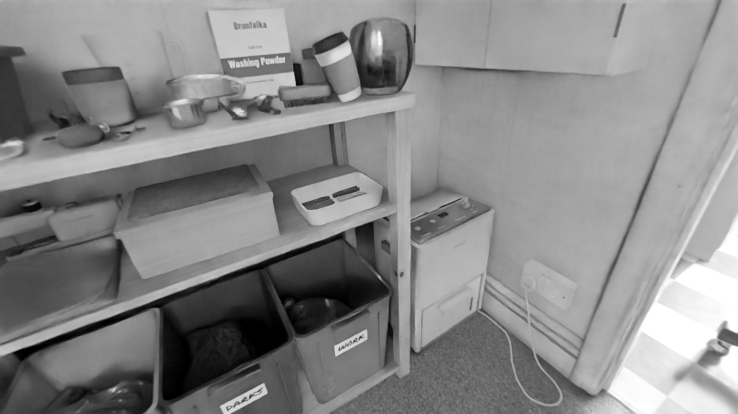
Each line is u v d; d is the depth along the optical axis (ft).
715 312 3.863
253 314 3.336
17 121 1.569
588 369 3.038
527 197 3.131
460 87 3.464
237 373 2.240
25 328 1.542
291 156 3.110
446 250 3.034
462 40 2.678
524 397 3.140
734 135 1.897
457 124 3.663
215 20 2.015
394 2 3.027
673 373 3.247
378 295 3.060
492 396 3.169
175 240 1.807
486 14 2.416
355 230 3.902
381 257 3.462
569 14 1.935
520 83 2.848
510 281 3.657
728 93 1.760
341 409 3.158
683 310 3.921
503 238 3.559
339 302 3.295
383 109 1.943
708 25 1.778
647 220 2.251
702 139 1.908
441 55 2.931
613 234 2.536
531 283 3.161
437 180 4.278
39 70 2.027
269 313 3.391
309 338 2.482
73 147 1.375
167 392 2.197
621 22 1.739
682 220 2.136
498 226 3.572
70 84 1.579
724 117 1.800
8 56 1.475
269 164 3.029
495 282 3.837
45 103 2.099
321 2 2.705
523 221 3.256
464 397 3.179
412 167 3.971
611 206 2.489
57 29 1.997
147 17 2.187
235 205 1.851
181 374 2.619
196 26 2.342
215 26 2.027
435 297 3.247
